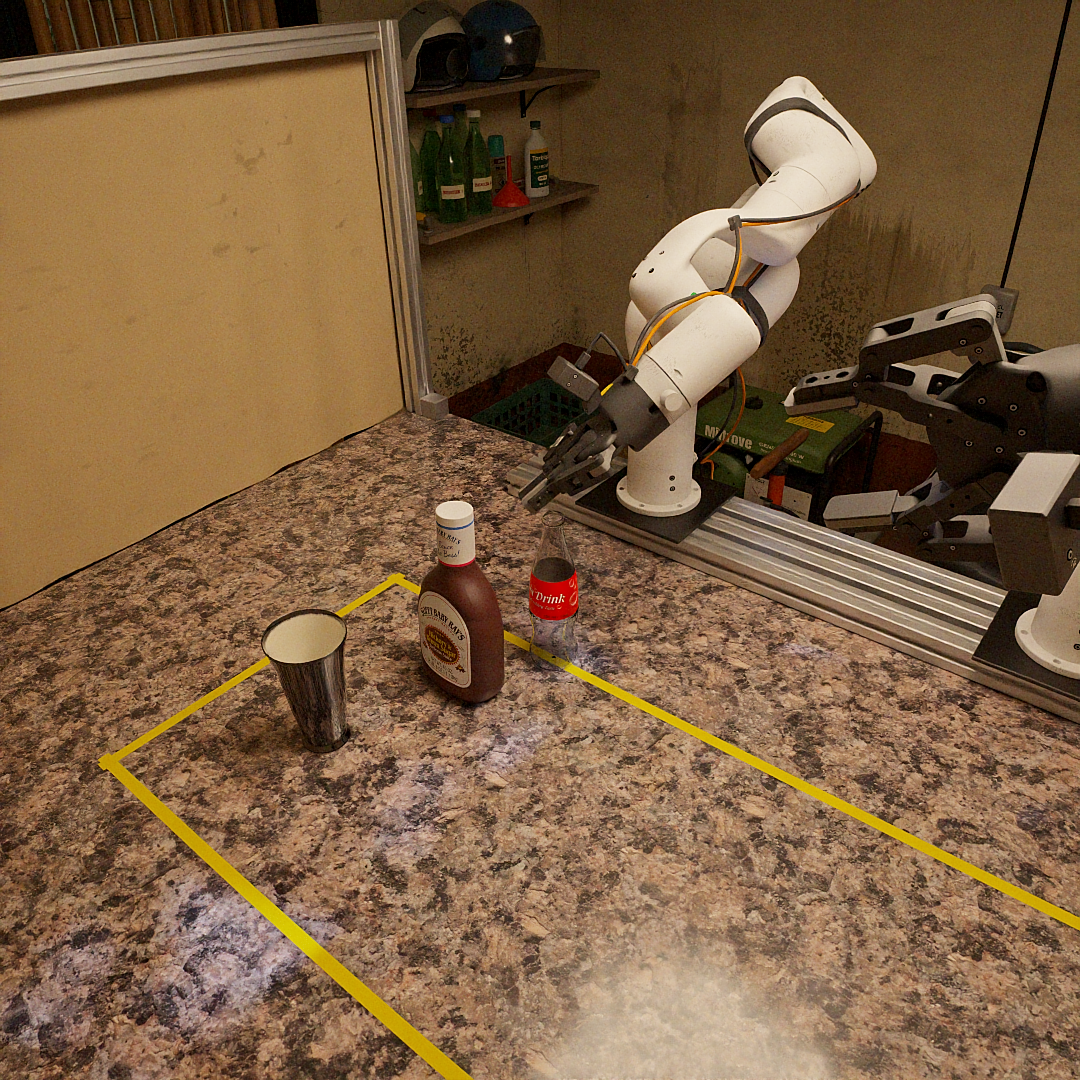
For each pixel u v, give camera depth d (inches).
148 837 34.15
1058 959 28.82
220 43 43.88
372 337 61.52
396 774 36.69
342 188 55.28
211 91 46.23
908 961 29.07
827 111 41.87
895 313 97.92
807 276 102.67
